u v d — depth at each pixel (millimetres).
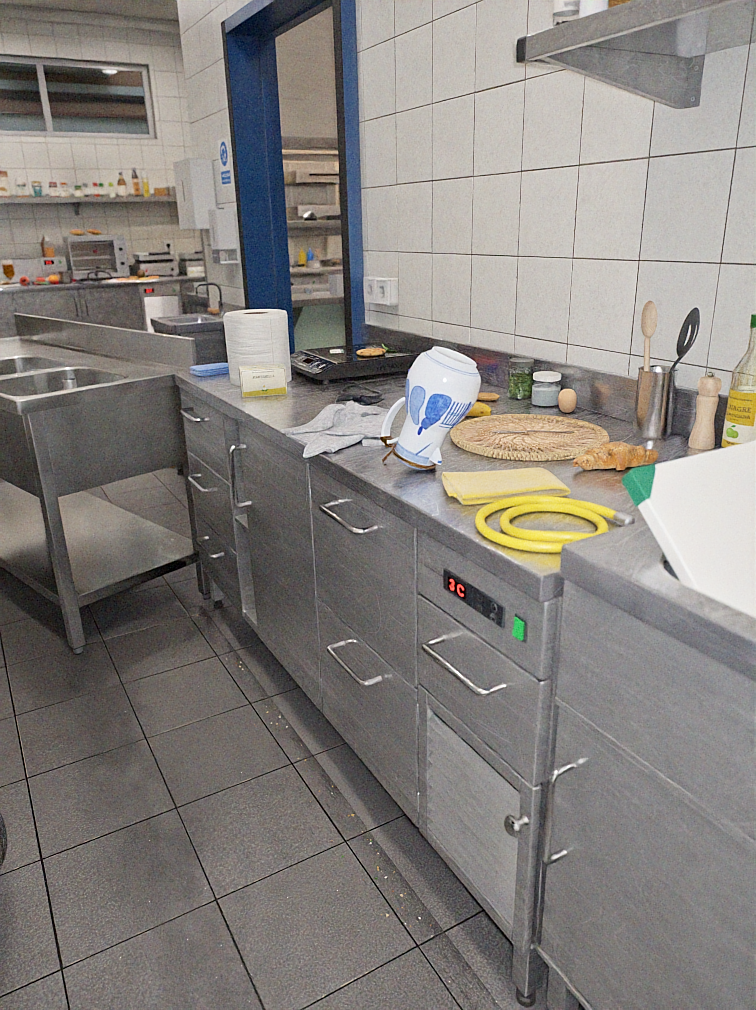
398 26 2169
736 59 1326
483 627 1133
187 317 3915
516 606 1049
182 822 1733
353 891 1540
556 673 1042
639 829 950
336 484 1501
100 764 1927
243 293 3711
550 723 1074
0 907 1526
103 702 2179
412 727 1418
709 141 1401
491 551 1055
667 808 899
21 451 2235
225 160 3561
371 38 2302
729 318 1437
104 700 2188
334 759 1922
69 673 2327
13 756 1965
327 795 1801
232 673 2304
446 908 1497
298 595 1828
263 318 2096
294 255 7742
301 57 3940
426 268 2289
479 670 1168
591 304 1736
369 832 1688
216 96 3506
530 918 1203
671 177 1487
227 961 1401
